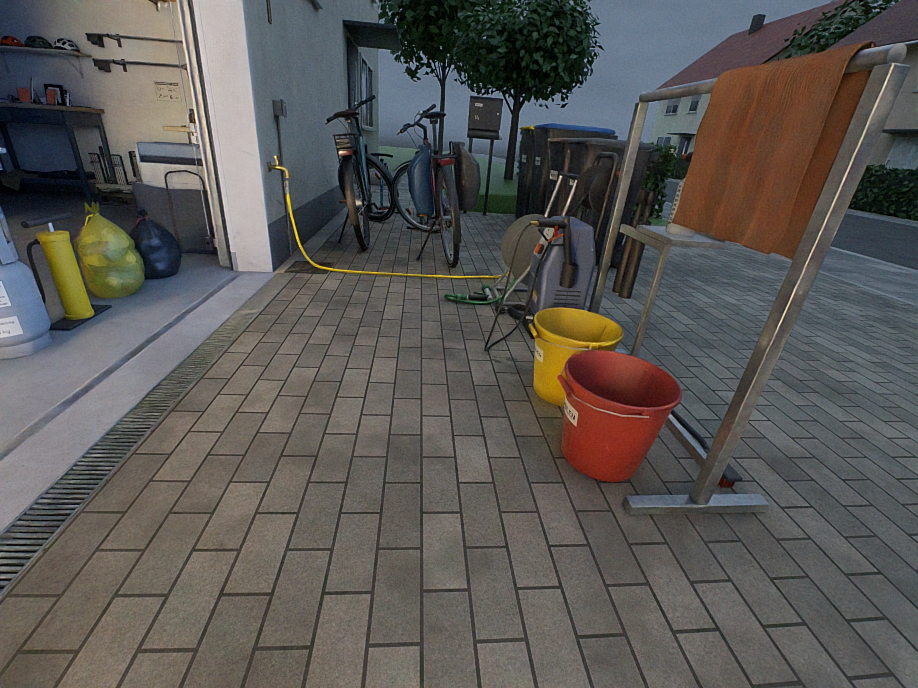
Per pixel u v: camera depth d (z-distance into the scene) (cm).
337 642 74.4
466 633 77.5
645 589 88.1
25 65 414.3
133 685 65.8
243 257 254.8
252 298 219.2
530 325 149.1
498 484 112.7
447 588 85.2
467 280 276.1
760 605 86.4
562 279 179.0
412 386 153.8
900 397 174.6
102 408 128.1
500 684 70.4
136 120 444.4
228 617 76.6
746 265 386.7
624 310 246.8
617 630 80.0
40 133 442.1
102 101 434.0
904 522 110.2
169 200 268.1
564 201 367.9
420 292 247.7
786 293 82.9
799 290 81.1
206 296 216.7
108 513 94.5
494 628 78.7
